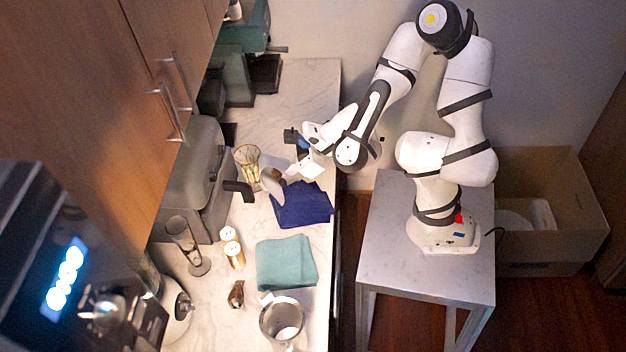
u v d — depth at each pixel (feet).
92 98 2.210
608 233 6.072
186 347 3.828
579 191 6.808
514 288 7.035
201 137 3.979
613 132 6.324
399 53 3.820
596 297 6.845
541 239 6.227
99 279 1.891
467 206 4.778
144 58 2.745
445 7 3.401
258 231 4.507
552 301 6.859
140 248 2.701
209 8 3.921
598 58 5.941
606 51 5.852
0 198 1.458
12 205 1.436
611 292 6.875
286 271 4.118
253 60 6.143
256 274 4.113
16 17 1.719
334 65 6.085
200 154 3.870
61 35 1.979
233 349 3.786
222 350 3.788
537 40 5.798
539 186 7.782
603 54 5.889
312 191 4.664
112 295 1.911
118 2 2.445
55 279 1.613
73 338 1.720
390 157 7.730
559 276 7.074
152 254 4.435
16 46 1.720
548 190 7.852
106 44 2.330
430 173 3.729
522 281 7.097
